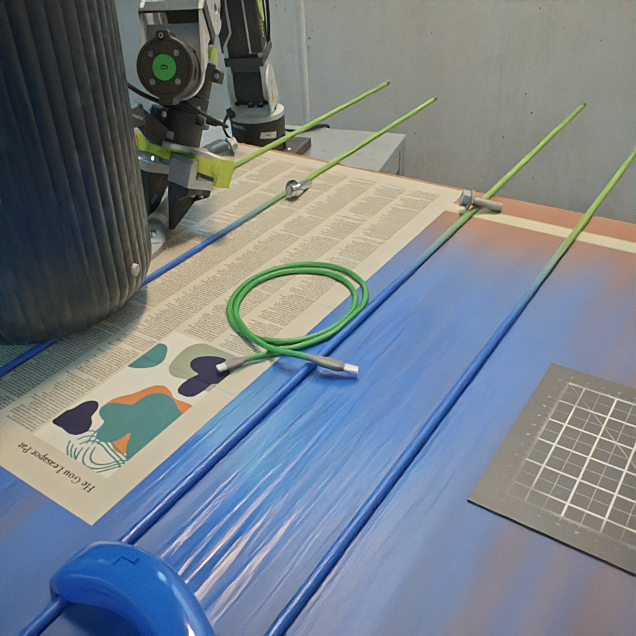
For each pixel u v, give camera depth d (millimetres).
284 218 854
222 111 2084
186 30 734
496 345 618
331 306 684
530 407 545
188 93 749
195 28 732
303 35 1780
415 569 432
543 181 1611
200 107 788
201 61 734
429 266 739
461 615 405
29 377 615
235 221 838
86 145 546
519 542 444
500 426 533
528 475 487
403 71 1673
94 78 534
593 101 1456
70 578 409
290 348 622
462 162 1707
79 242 575
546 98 1510
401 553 442
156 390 591
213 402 574
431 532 454
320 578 425
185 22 756
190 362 621
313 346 631
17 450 539
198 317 681
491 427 532
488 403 555
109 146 569
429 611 408
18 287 567
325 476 500
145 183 836
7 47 471
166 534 465
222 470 510
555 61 1459
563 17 1407
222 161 759
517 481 483
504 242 774
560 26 1419
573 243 763
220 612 415
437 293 694
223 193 927
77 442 543
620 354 598
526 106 1544
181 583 384
